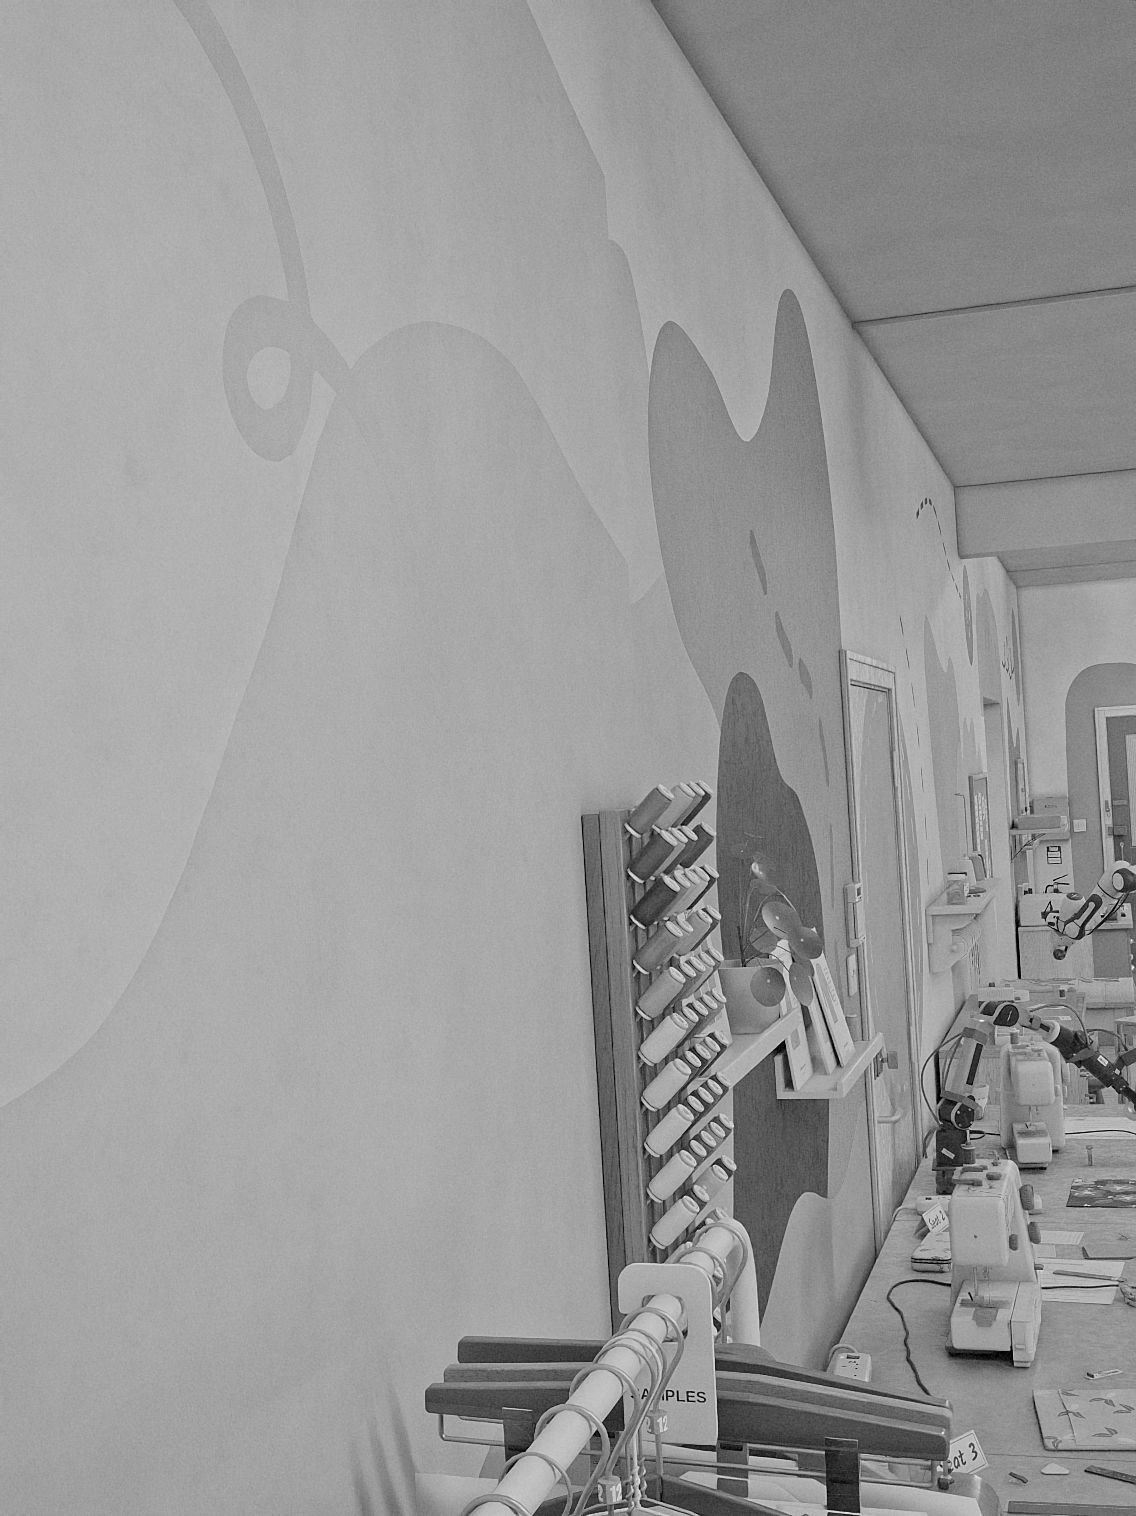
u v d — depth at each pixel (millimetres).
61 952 966
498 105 1790
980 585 9187
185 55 1163
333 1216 1272
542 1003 1754
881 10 2783
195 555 1136
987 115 3272
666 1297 1154
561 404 1940
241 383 1211
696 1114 1943
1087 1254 3839
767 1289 2959
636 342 2487
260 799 1202
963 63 3017
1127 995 7718
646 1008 1900
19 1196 917
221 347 1187
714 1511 1111
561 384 1945
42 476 976
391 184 1498
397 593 1457
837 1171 3718
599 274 2125
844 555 4377
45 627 970
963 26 2863
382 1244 1350
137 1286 1019
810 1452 1197
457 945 1540
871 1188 4174
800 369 3885
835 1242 3641
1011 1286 3360
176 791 1095
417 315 1538
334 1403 1255
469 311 1669
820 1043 3271
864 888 4393
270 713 1224
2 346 947
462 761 1579
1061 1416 2899
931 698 6296
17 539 950
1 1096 907
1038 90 3162
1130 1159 4696
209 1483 1083
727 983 2592
